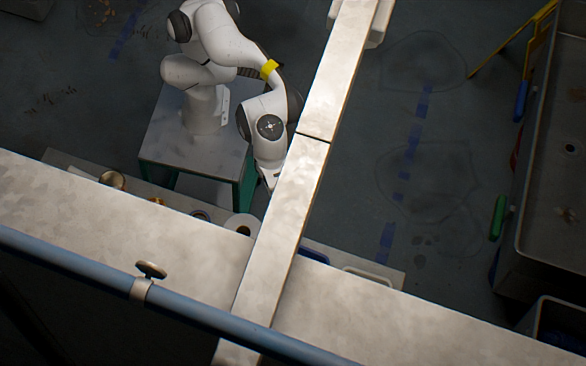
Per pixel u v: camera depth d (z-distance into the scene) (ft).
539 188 9.275
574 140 9.584
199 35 7.180
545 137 9.632
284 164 3.349
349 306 3.107
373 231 11.455
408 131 12.310
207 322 2.814
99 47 13.590
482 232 11.339
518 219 8.485
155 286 2.904
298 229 3.186
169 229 3.333
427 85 12.742
